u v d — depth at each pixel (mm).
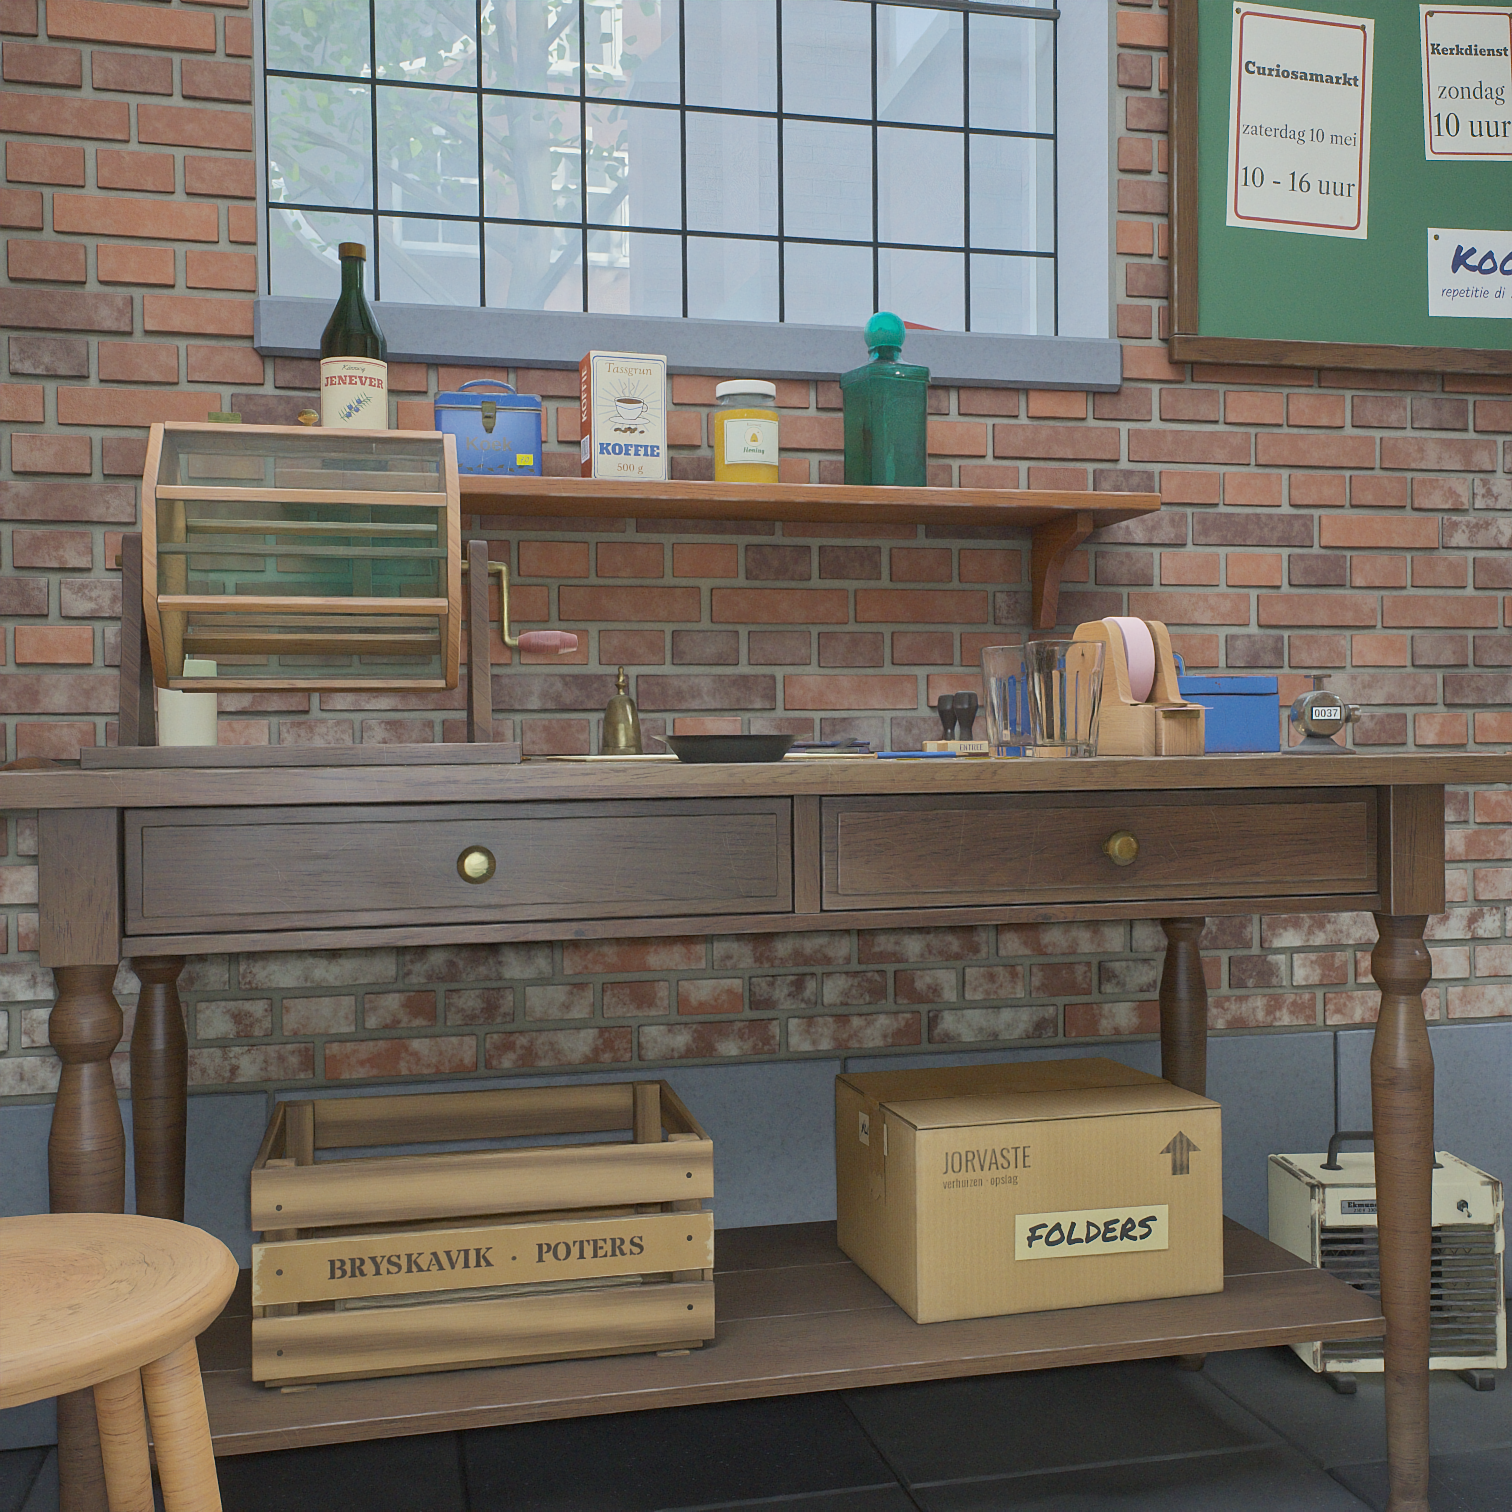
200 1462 1005
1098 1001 2177
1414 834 1596
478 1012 1986
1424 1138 1604
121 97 1892
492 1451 1844
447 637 1514
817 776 1412
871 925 1490
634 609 2026
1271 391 2229
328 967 1943
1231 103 2190
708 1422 1915
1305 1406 1951
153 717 1581
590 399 1894
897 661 2105
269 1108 1935
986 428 2132
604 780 1370
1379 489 2260
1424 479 2276
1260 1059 2219
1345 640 2252
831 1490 1742
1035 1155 1641
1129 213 2180
